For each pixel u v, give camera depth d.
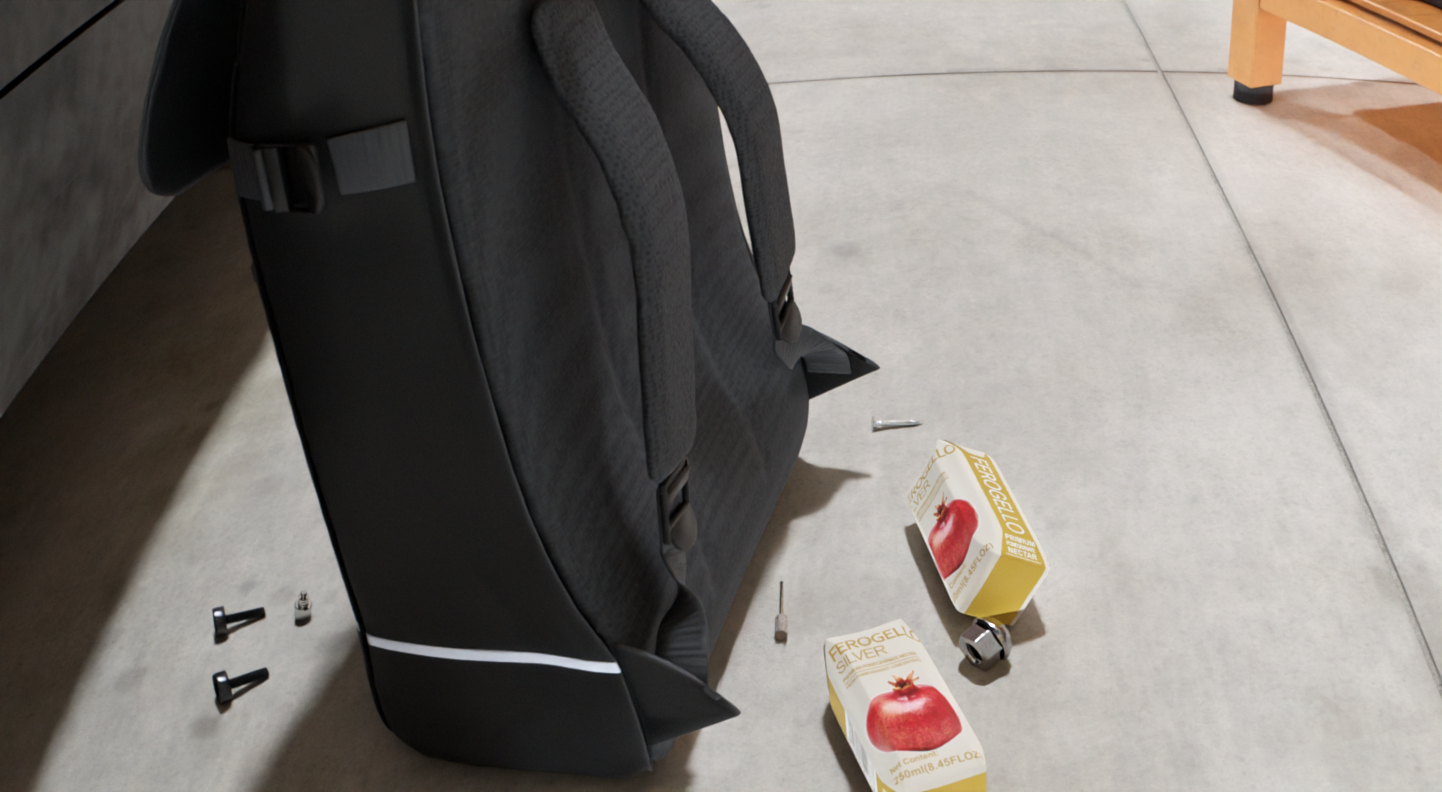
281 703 0.720
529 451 0.549
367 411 0.528
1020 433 0.885
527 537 0.568
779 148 0.664
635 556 0.628
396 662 0.628
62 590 0.791
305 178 0.431
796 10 1.496
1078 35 1.424
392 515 0.568
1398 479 0.864
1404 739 0.714
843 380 0.825
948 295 1.005
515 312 0.520
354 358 0.509
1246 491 0.849
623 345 0.621
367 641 0.669
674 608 0.633
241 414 0.921
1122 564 0.800
